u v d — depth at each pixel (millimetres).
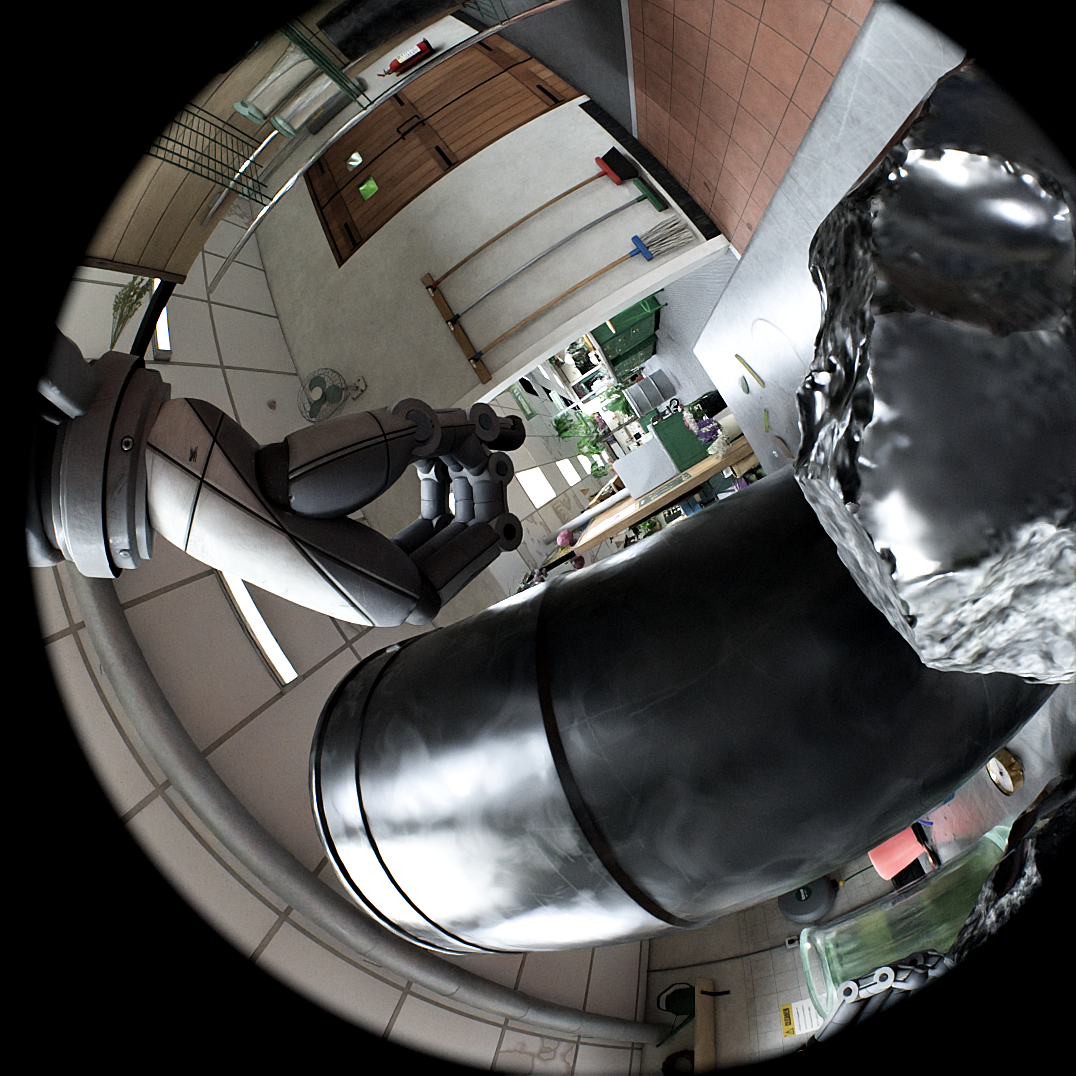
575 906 86
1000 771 126
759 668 100
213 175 489
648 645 120
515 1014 589
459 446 146
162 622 740
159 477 51
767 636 104
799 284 173
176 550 915
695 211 1671
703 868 83
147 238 437
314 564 86
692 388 5338
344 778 126
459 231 1815
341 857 107
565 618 148
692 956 1407
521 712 120
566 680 124
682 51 740
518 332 1897
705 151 1217
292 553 81
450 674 149
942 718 75
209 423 64
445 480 177
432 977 564
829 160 90
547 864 91
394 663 185
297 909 474
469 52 1502
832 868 84
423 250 1854
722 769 91
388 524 2177
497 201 1762
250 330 1722
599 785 99
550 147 1664
